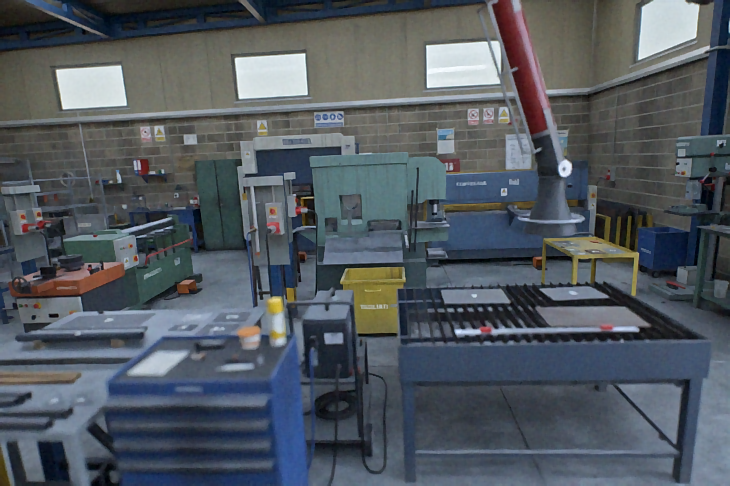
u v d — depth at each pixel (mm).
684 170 4831
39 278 3636
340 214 4878
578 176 6754
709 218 4898
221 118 9100
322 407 2810
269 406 1594
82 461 1633
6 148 9520
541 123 2480
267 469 1608
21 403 1865
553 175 2578
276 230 3623
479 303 2716
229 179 8825
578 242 4538
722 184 4837
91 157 9444
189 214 8871
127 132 9283
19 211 4384
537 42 8457
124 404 1592
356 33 8626
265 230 3775
